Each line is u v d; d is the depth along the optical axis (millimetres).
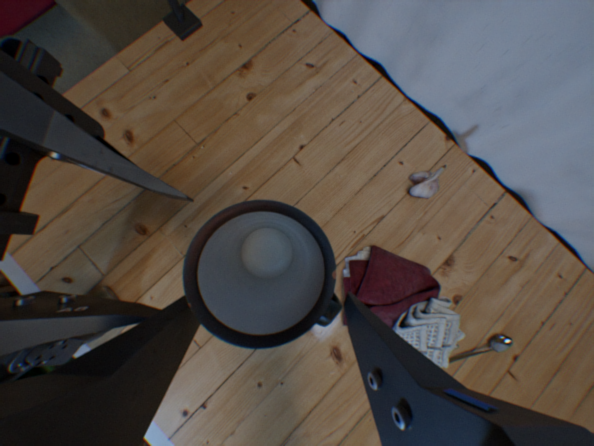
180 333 82
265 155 403
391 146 417
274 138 408
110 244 371
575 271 403
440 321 315
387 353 76
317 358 363
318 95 424
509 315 387
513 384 373
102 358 57
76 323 82
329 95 425
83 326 83
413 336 320
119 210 378
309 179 402
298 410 352
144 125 400
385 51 413
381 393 78
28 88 83
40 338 78
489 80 326
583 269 405
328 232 391
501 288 393
